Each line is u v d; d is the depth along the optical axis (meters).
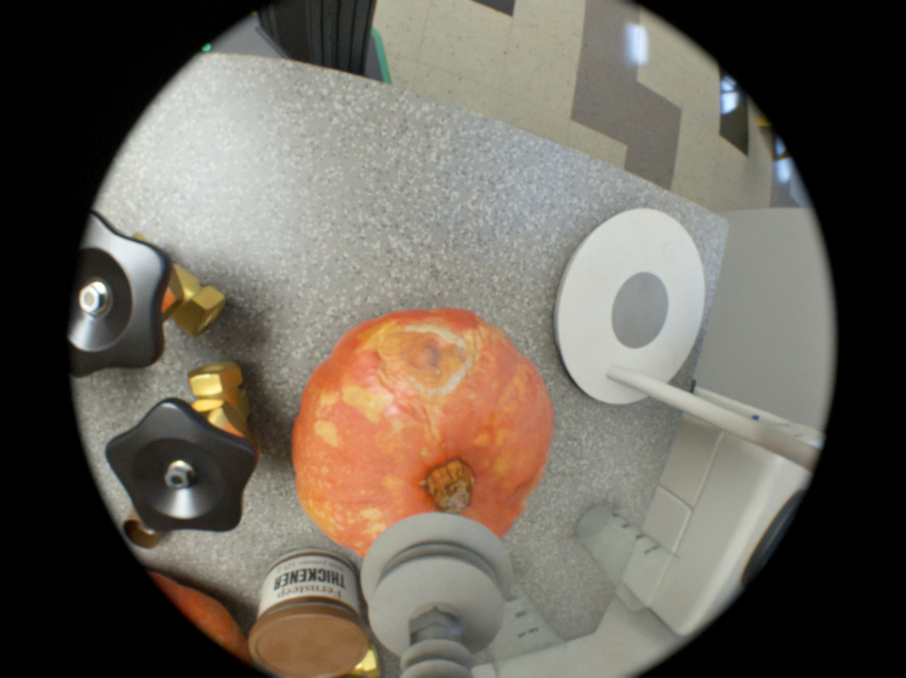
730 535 0.378
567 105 1.196
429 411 0.173
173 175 0.190
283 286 0.227
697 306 0.332
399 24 0.963
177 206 0.195
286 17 0.529
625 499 0.386
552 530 0.358
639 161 1.346
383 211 0.237
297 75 0.200
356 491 0.174
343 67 0.639
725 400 0.659
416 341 0.180
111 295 0.121
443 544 0.085
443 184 0.245
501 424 0.188
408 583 0.077
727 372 0.848
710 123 1.435
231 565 0.254
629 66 1.240
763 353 0.760
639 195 0.301
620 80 1.241
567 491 0.351
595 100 1.226
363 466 0.173
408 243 0.247
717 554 0.388
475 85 1.081
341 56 0.592
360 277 0.241
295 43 0.609
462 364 0.183
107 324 0.121
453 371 0.180
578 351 0.296
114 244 0.113
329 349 0.245
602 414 0.343
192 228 0.201
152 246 0.120
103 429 0.203
